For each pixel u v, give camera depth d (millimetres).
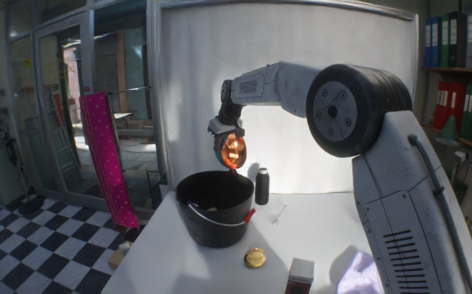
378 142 181
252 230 842
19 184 1946
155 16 869
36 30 1479
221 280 597
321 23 851
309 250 709
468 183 871
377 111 171
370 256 627
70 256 1330
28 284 943
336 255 666
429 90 1272
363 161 201
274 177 1107
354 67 188
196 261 675
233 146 870
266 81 392
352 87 189
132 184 2656
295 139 1032
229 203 955
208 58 952
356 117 189
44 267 1141
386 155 173
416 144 157
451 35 770
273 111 1002
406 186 153
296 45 895
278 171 1091
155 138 1671
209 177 939
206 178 935
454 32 742
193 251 723
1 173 1680
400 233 156
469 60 676
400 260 153
